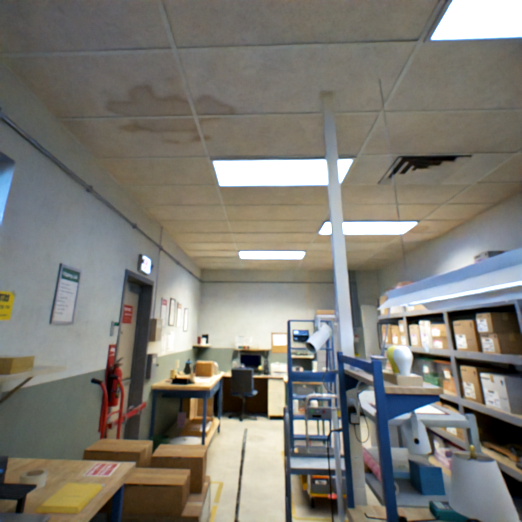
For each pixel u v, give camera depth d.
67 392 2.627
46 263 2.382
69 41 1.830
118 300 3.566
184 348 6.544
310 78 2.070
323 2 1.593
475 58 1.899
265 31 1.751
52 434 2.438
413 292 1.443
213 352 7.848
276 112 2.394
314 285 8.203
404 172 3.466
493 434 3.628
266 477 4.118
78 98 2.279
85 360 2.896
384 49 1.851
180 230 5.229
